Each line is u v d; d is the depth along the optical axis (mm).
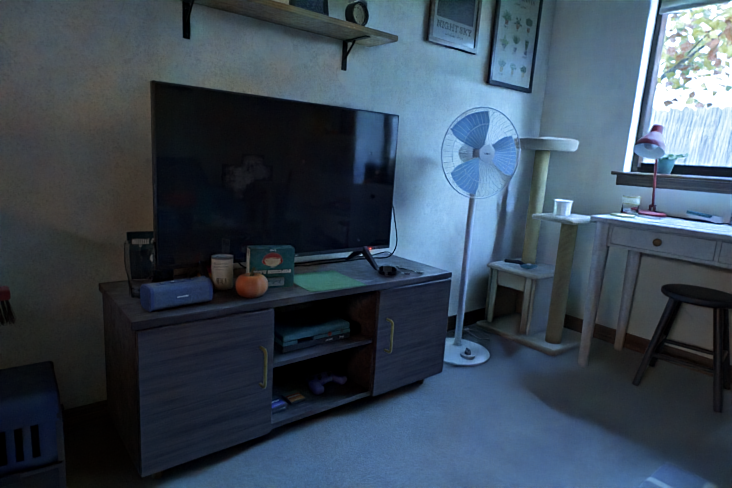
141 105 1509
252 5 1529
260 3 1507
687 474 1530
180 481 1360
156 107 1365
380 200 1966
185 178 1453
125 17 1437
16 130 1324
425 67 2238
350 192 1861
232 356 1380
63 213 1431
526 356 2409
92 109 1428
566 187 2818
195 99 1429
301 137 1679
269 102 1579
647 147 2240
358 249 1941
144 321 1213
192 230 1497
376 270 1900
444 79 2330
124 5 1430
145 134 1532
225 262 1500
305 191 1731
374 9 1997
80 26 1371
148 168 1557
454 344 2384
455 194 2541
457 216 2585
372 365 1772
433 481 1428
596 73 2638
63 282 1464
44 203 1396
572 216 2443
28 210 1375
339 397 1731
